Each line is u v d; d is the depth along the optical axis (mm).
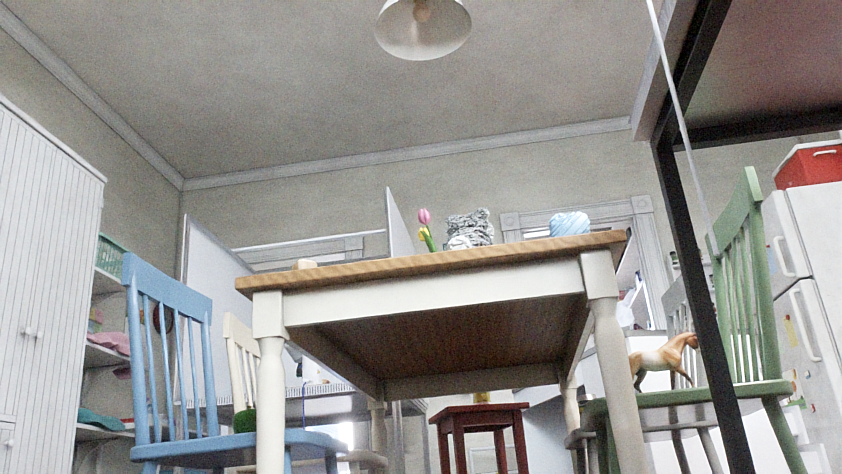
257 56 3950
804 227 3453
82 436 3475
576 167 4875
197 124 4554
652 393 1312
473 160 5013
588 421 1436
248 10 3594
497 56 4134
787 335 3586
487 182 4929
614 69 4359
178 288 1811
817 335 3253
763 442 2520
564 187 4829
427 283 1375
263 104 4402
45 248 3065
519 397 3534
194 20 3631
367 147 5018
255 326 1368
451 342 1966
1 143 2869
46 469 2888
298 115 4553
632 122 1237
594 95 4620
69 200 3291
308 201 5076
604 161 4862
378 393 2381
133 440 4178
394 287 1382
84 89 4066
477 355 2160
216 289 3832
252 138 4773
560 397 3660
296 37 3824
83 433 3384
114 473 3938
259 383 1328
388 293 1379
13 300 2824
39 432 2874
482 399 2514
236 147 4868
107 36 3691
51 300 3061
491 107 4654
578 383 2926
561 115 4824
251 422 1631
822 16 983
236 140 4781
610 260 1317
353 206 5007
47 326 3011
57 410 3006
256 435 1303
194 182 5238
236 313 4076
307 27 3755
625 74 4420
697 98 1161
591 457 1822
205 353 1862
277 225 5036
